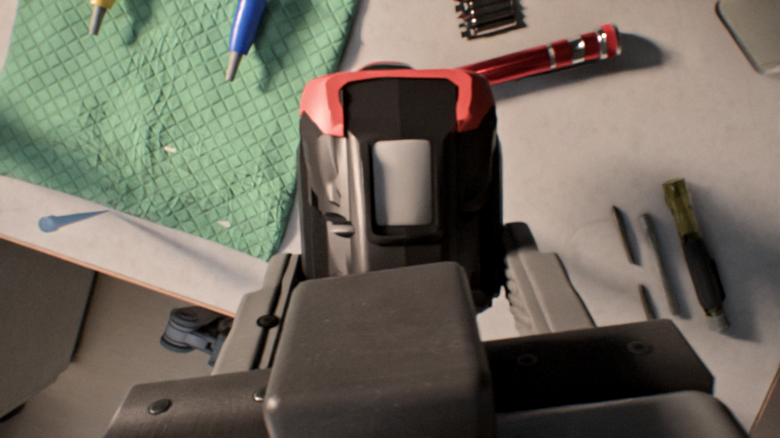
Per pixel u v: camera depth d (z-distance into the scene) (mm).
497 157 190
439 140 174
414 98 179
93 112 460
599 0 430
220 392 124
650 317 453
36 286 1057
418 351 90
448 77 180
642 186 445
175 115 455
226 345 163
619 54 421
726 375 460
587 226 451
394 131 175
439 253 179
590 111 440
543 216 452
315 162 183
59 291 1141
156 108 454
